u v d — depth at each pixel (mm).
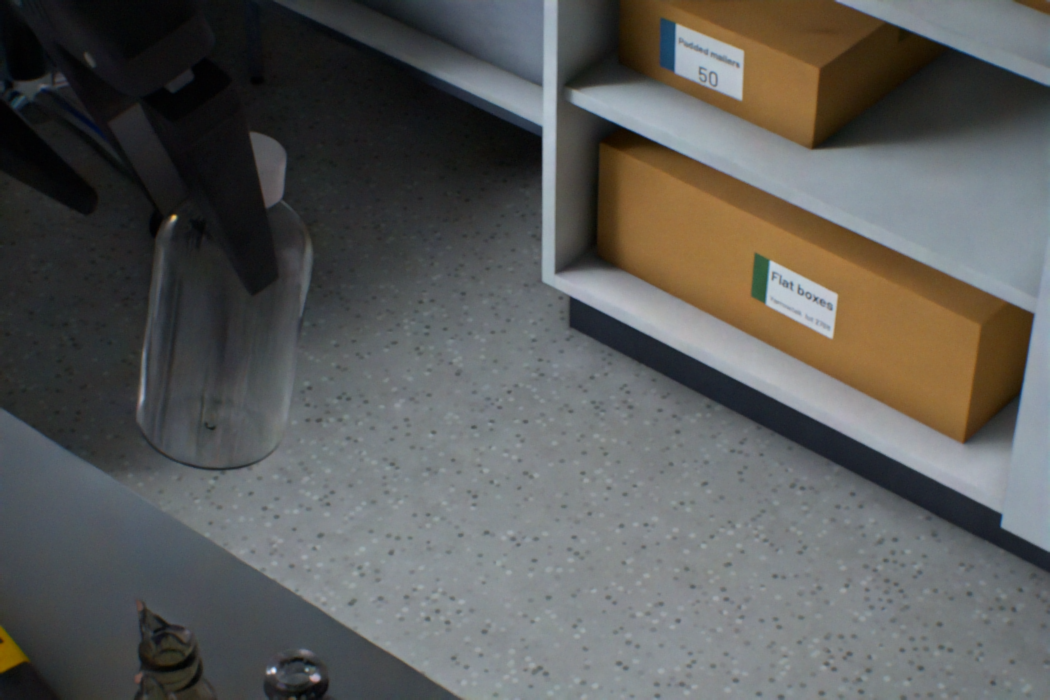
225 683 1302
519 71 3042
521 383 2841
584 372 2857
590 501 2685
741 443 2759
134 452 2748
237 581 1362
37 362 2872
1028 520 2473
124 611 1344
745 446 2755
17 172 951
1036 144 2568
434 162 3190
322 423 2786
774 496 2691
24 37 3017
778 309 2667
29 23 920
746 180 2545
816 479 2712
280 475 2718
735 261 2677
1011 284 2381
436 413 2800
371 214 3101
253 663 1314
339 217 3096
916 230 2450
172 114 841
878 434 2591
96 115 938
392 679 1304
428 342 2900
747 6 2591
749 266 2666
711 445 2756
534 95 3021
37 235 3066
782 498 2688
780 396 2656
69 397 2822
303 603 1349
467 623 2540
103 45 830
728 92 2598
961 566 2605
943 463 2555
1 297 2968
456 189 3143
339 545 2631
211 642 1326
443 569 2602
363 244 3051
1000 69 2681
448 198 3127
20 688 1283
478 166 3183
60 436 2769
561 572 2598
